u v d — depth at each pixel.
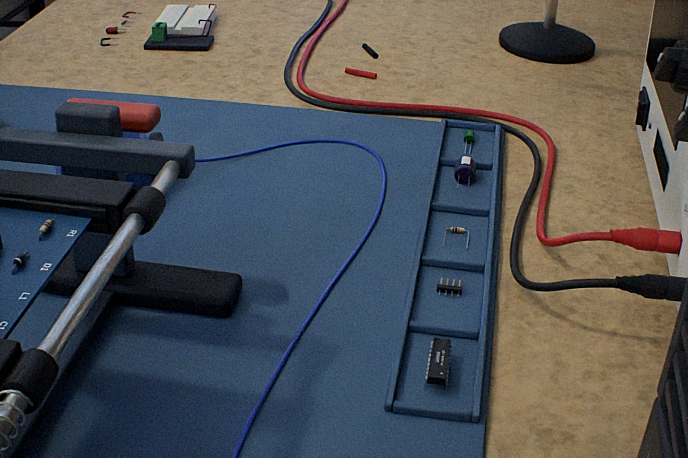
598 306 0.381
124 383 0.328
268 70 0.586
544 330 0.366
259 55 0.608
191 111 0.525
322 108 0.539
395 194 0.451
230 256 0.401
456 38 0.648
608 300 0.385
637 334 0.365
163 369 0.336
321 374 0.337
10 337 0.347
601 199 0.458
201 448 0.302
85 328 0.343
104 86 0.561
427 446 0.307
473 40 0.646
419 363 0.344
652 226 0.437
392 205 0.442
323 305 0.373
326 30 0.653
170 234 0.414
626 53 0.640
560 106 0.554
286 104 0.542
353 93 0.559
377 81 0.576
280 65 0.594
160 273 0.372
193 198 0.442
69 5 0.697
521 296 0.386
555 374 0.343
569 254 0.414
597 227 0.435
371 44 0.631
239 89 0.560
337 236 0.417
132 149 0.324
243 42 0.629
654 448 0.278
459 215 0.436
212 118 0.518
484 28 0.669
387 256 0.404
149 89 0.557
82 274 0.370
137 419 0.313
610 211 0.448
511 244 0.414
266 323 0.362
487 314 0.364
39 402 0.221
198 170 0.466
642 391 0.335
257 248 0.407
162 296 0.362
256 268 0.393
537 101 0.559
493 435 0.315
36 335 0.349
